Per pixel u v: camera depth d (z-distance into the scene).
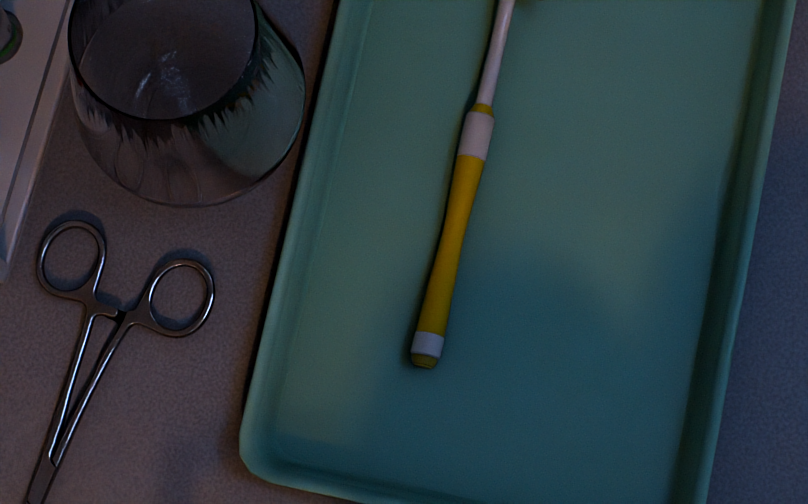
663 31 0.757
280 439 0.730
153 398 0.738
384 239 0.745
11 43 0.730
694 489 0.700
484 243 0.742
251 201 0.754
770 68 0.734
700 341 0.728
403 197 0.748
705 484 0.700
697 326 0.729
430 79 0.758
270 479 0.710
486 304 0.737
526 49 0.759
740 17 0.756
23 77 0.731
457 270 0.733
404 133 0.754
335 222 0.748
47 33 0.735
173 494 0.729
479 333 0.734
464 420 0.727
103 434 0.736
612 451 0.721
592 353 0.730
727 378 0.708
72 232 0.755
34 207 0.759
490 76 0.747
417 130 0.754
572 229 0.741
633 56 0.755
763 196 0.741
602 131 0.749
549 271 0.738
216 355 0.741
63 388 0.741
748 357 0.727
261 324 0.742
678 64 0.753
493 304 0.736
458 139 0.752
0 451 0.737
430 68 0.759
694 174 0.743
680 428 0.721
